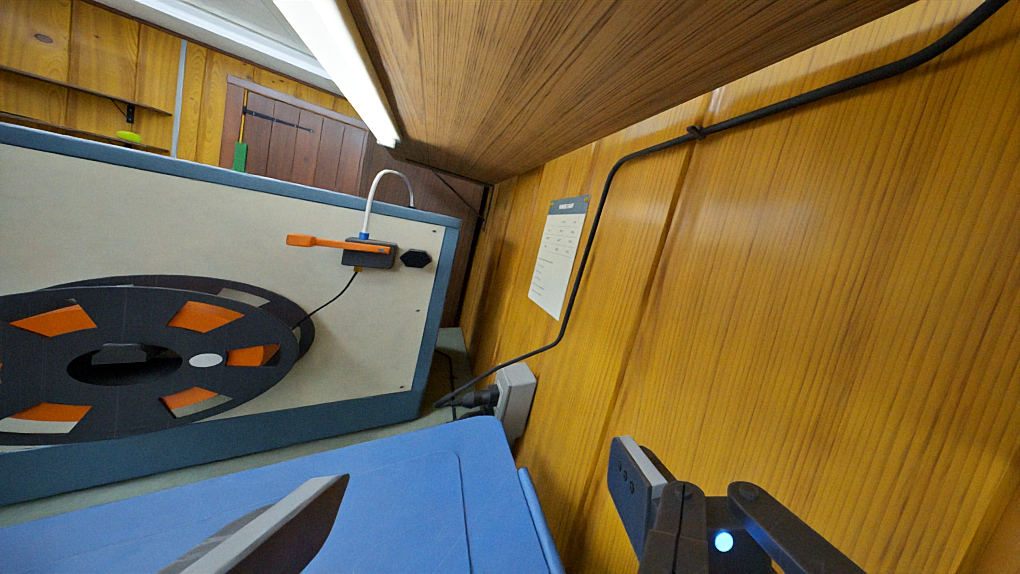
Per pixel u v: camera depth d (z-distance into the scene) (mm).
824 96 130
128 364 272
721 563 61
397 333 435
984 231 91
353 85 223
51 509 276
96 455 290
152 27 1731
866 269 114
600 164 321
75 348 233
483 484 204
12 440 226
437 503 182
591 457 243
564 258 355
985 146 94
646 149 233
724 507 70
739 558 62
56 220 246
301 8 138
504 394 340
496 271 681
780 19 116
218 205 297
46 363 226
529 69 191
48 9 1543
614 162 296
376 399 439
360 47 193
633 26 136
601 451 234
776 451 129
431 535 164
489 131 337
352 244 348
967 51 101
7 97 1538
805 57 148
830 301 122
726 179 176
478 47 179
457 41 177
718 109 197
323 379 393
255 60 1962
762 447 134
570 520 252
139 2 1518
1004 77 93
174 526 144
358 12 169
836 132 131
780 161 150
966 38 102
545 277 398
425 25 168
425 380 479
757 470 134
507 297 550
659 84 177
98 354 235
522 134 322
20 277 243
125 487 307
